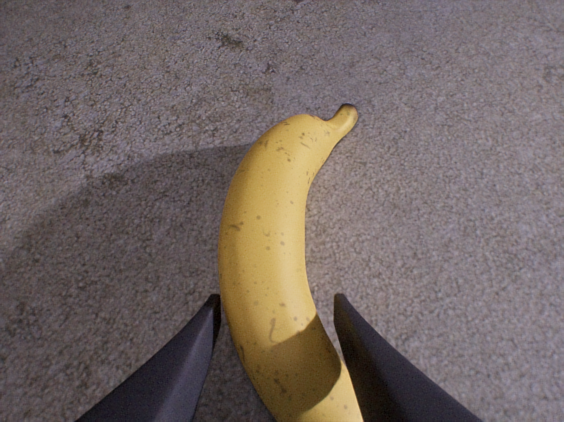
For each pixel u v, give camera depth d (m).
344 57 0.227
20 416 0.146
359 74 0.219
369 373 0.088
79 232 0.184
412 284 0.157
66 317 0.164
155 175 0.197
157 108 0.221
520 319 0.147
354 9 0.248
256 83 0.223
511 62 0.213
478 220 0.168
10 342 0.161
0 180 0.205
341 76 0.219
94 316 0.163
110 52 0.250
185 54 0.242
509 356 0.141
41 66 0.249
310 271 0.164
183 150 0.203
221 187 0.190
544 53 0.214
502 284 0.154
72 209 0.191
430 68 0.216
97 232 0.183
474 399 0.135
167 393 0.078
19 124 0.225
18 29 0.272
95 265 0.175
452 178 0.180
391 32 0.234
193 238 0.177
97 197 0.194
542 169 0.178
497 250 0.161
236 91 0.221
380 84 0.214
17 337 0.162
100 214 0.188
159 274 0.170
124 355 0.154
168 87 0.228
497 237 0.164
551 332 0.144
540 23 0.226
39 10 0.281
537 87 0.202
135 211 0.187
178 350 0.096
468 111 0.199
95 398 0.147
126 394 0.077
